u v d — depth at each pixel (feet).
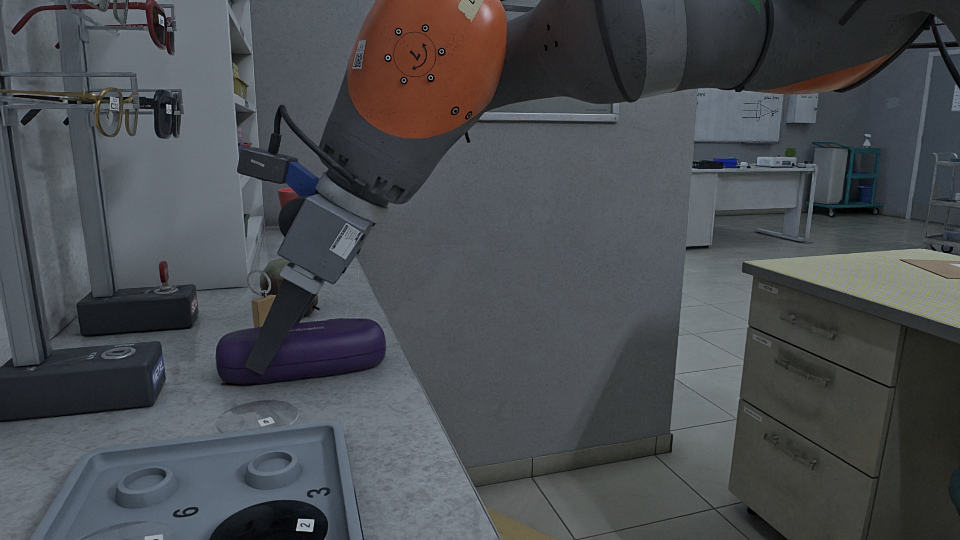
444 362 5.806
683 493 6.076
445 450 1.476
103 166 2.673
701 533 5.459
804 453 4.822
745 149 25.668
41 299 1.649
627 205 6.023
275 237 4.340
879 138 26.727
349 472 1.295
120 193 2.718
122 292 2.353
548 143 5.630
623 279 6.199
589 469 6.523
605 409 6.492
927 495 4.459
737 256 17.611
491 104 2.026
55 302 2.267
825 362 4.574
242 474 1.338
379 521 1.203
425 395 1.787
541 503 5.920
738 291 13.769
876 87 26.668
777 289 5.007
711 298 13.185
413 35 1.555
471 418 6.028
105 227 2.279
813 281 4.610
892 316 3.939
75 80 2.090
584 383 6.337
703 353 9.928
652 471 6.479
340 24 4.870
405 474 1.371
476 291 5.743
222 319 2.473
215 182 2.830
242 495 1.260
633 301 6.294
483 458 6.173
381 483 1.335
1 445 1.459
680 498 5.993
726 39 1.608
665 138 5.986
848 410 4.393
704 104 24.530
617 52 1.587
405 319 5.593
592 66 1.651
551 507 5.857
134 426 1.572
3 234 1.518
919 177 25.052
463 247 5.607
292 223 1.626
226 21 2.693
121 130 2.663
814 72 1.772
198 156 2.783
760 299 5.209
